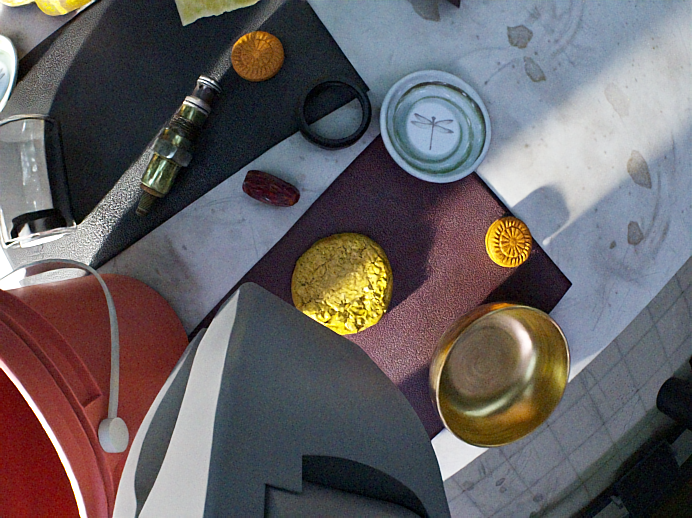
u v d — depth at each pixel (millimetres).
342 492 94
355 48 316
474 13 318
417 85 309
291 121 320
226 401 79
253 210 327
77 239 318
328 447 91
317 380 106
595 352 364
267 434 80
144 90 307
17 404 256
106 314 228
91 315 213
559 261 350
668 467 1219
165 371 265
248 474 70
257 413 82
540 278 349
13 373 128
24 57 292
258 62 299
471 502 1315
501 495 1322
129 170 315
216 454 69
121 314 244
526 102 331
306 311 326
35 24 290
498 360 352
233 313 114
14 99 297
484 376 353
